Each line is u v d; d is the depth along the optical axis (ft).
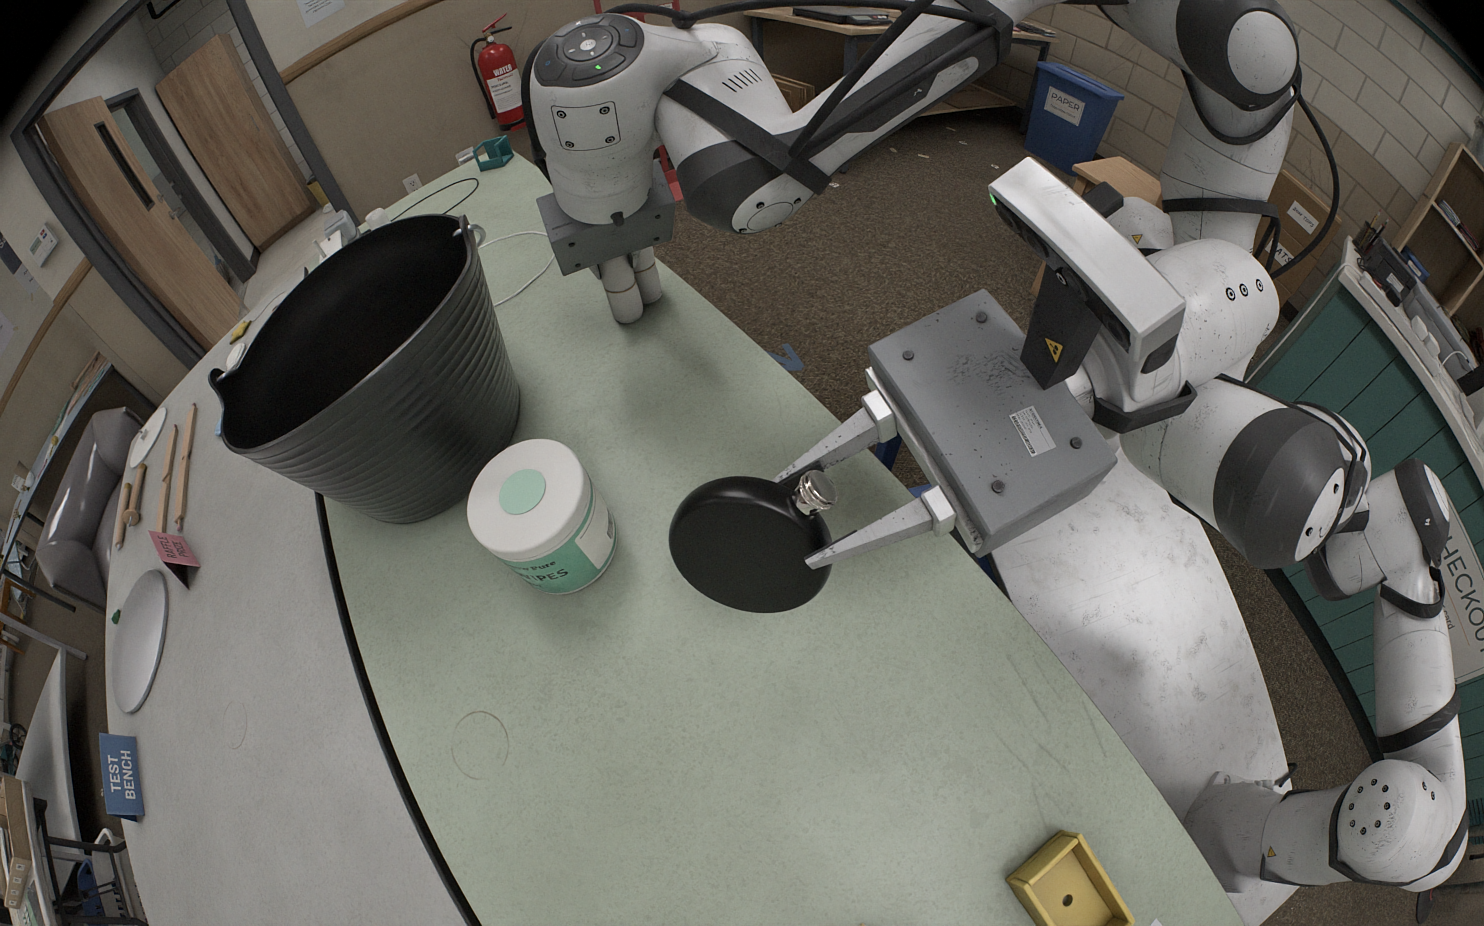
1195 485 0.810
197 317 4.180
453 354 1.278
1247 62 0.372
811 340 5.193
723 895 1.236
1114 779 1.284
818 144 0.805
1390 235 2.748
